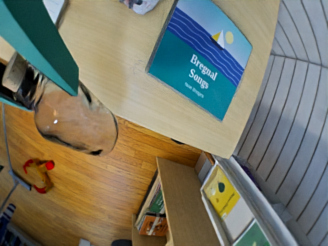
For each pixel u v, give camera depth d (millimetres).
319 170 267
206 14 156
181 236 620
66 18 140
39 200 1249
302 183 347
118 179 1261
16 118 915
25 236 1474
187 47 166
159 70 170
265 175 595
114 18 153
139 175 1277
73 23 144
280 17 390
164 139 1198
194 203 895
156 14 158
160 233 1259
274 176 533
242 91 208
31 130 985
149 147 1200
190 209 829
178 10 151
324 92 298
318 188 244
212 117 212
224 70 181
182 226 684
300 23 299
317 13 171
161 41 160
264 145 665
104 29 155
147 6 140
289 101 540
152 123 201
